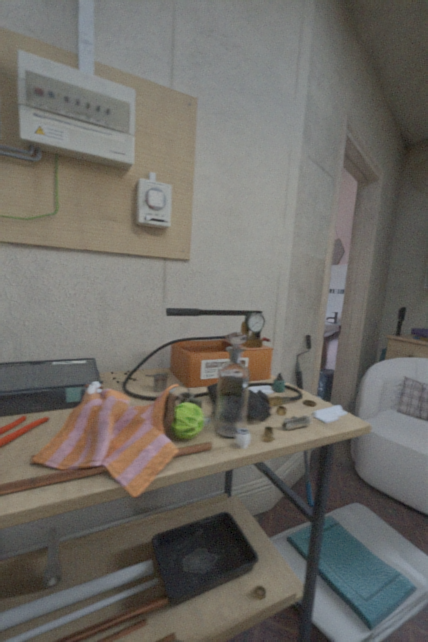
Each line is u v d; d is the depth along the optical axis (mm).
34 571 885
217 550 989
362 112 1781
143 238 1027
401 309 2352
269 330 1353
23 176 852
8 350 915
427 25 1506
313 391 1757
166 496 1246
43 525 1041
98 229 960
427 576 1164
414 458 1509
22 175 850
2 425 628
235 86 1106
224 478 1369
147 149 989
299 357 1570
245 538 994
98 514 1125
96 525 1128
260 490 1453
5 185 837
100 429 515
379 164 2199
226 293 1224
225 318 1241
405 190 2782
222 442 614
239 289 1249
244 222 1211
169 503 1258
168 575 894
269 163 1220
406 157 2772
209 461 546
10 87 809
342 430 700
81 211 931
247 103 1138
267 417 721
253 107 1151
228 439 628
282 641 948
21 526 1010
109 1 892
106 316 1028
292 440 640
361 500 1616
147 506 1213
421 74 1842
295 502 865
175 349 1010
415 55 1699
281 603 826
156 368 1103
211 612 804
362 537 1343
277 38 1151
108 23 899
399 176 2738
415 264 2706
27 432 607
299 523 1431
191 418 606
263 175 1217
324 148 1452
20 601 802
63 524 1072
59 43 854
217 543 1016
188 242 1101
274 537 1324
